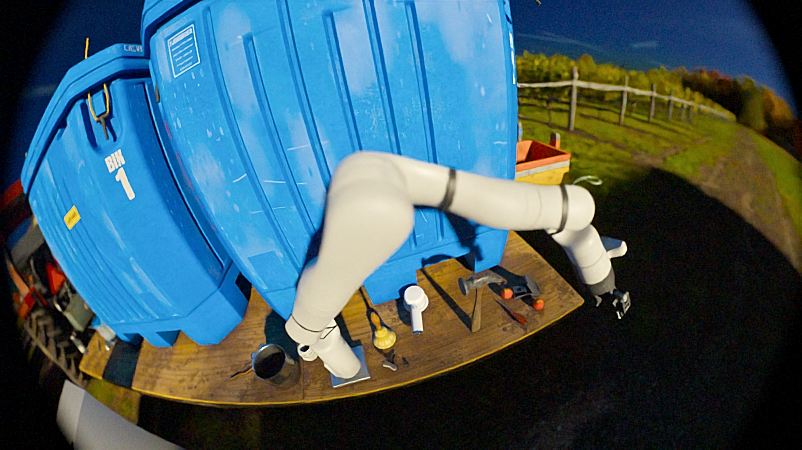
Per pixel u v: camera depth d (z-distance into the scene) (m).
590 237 0.319
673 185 2.039
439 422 0.836
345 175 0.226
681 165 2.372
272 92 0.433
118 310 0.491
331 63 0.438
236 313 0.825
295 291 0.740
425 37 0.452
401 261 0.783
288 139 0.498
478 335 0.702
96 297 0.416
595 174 2.531
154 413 0.657
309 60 0.421
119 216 0.381
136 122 0.390
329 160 0.551
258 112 0.445
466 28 0.456
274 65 0.404
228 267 0.862
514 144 0.735
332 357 0.542
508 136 0.637
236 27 0.326
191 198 0.693
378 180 0.216
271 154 0.503
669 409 0.417
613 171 2.641
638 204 1.885
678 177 2.015
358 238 0.217
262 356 0.629
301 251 0.659
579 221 0.288
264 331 0.815
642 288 1.125
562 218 0.287
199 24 0.284
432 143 0.604
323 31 0.395
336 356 0.548
